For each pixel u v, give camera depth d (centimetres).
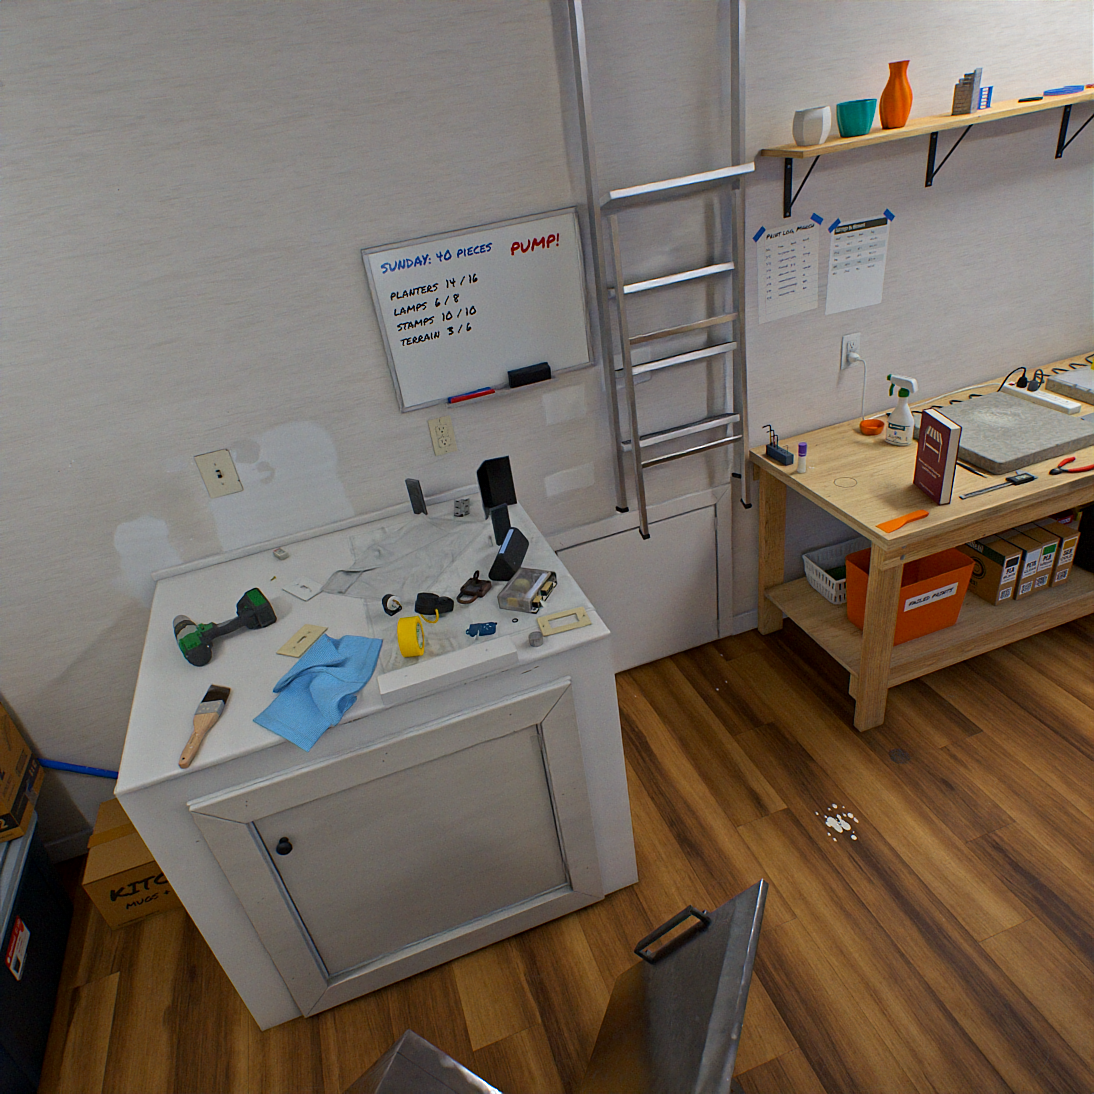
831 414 272.4
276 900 176.7
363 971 198.6
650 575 278.2
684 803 241.7
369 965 199.8
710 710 274.1
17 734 226.0
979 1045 174.3
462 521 225.6
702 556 281.7
